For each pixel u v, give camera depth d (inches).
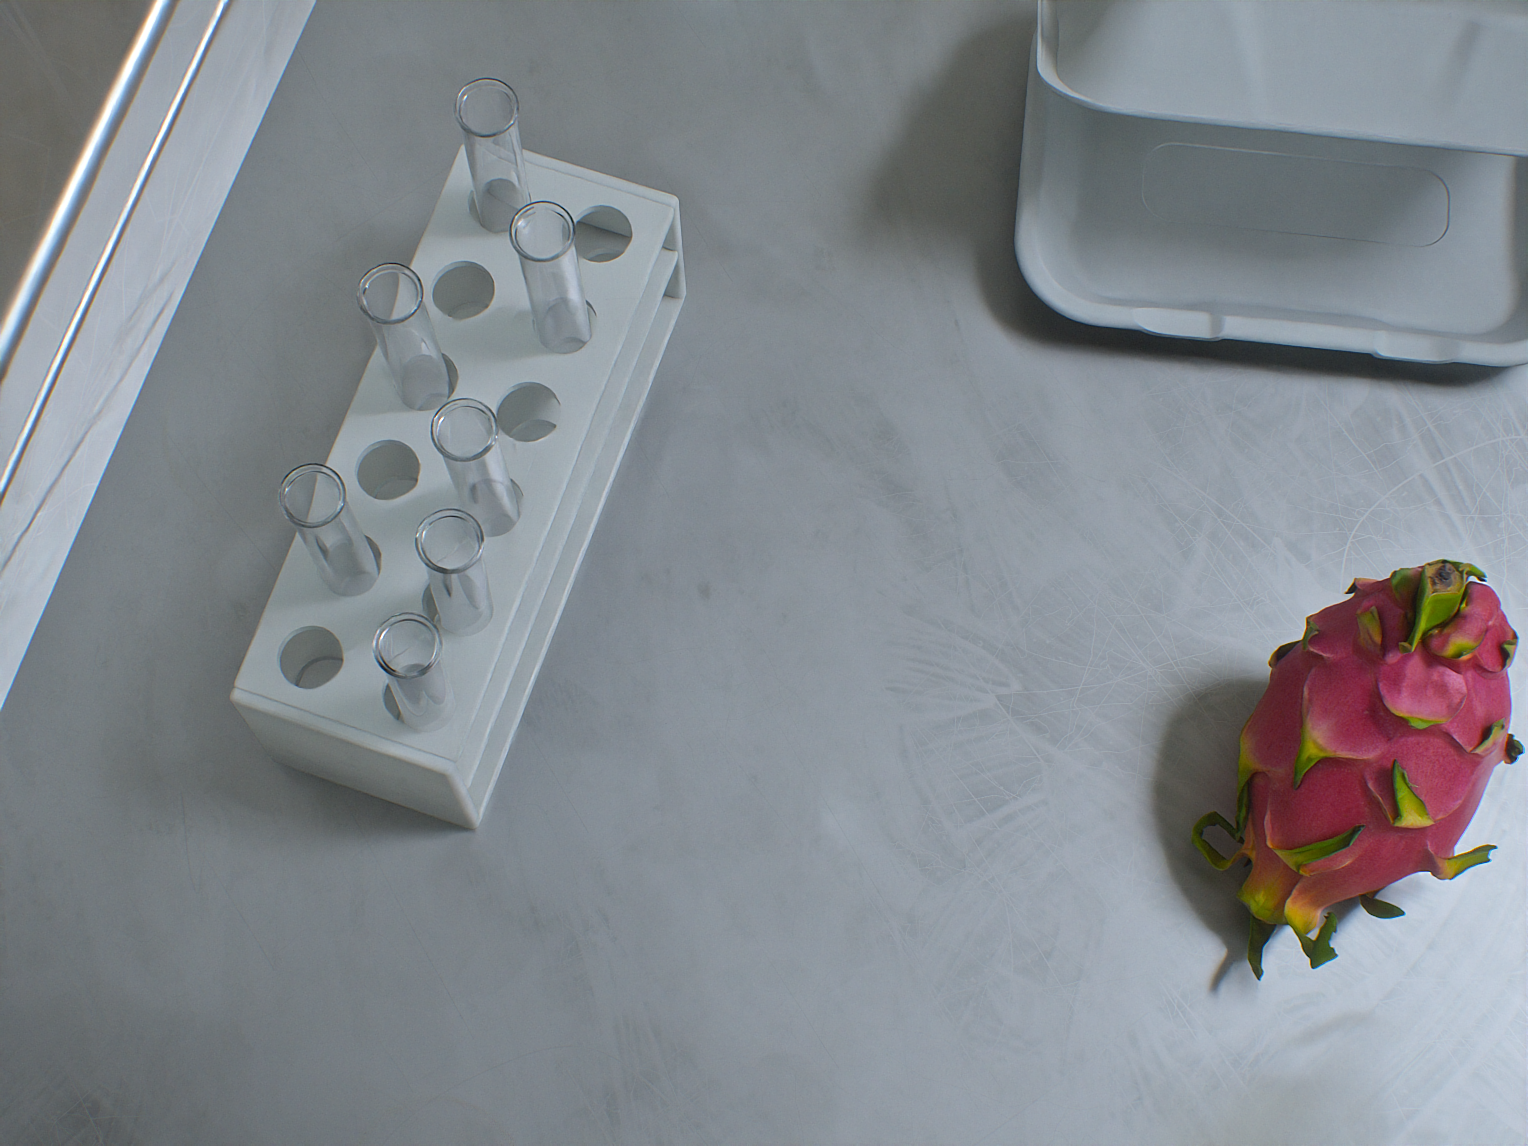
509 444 33.85
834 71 38.55
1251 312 36.90
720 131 38.29
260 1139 34.38
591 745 35.82
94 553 36.57
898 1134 34.39
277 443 37.00
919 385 37.22
